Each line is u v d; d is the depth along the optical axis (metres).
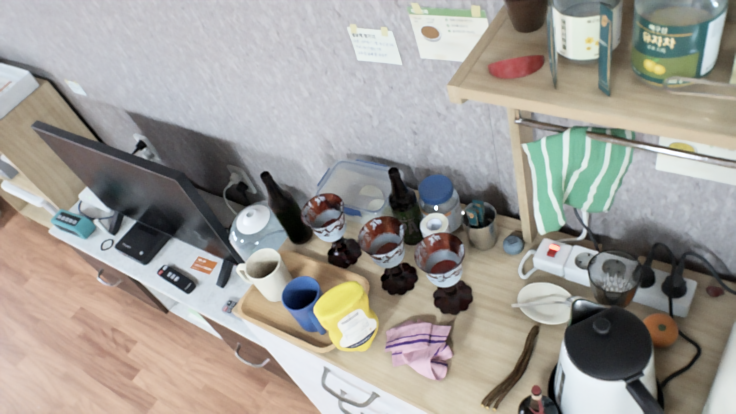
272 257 1.329
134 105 2.042
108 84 2.023
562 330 1.119
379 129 1.363
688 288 1.064
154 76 1.784
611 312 0.884
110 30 1.709
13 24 2.072
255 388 2.187
